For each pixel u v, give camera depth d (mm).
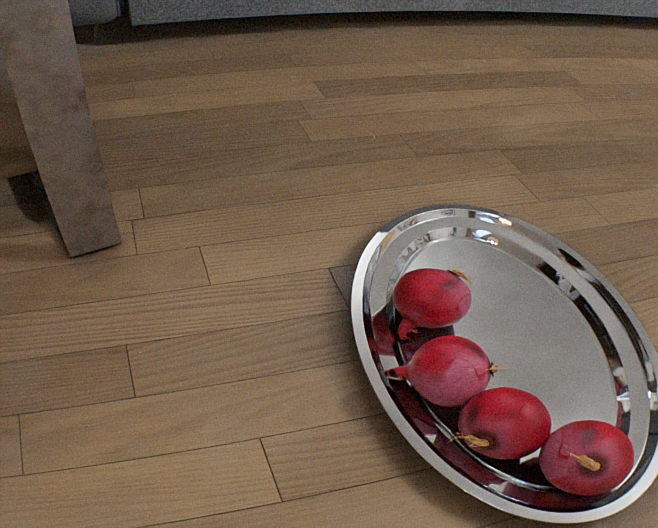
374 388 530
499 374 576
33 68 469
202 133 877
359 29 1232
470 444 484
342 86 1015
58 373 547
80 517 440
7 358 555
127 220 720
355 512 462
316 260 685
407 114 953
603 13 1314
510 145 901
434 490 480
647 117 1020
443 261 694
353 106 962
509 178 833
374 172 822
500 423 462
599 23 1417
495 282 673
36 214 720
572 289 658
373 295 629
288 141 870
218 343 588
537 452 510
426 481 487
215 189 775
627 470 437
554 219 768
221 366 568
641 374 564
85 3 999
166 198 756
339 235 720
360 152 858
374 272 654
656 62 1244
